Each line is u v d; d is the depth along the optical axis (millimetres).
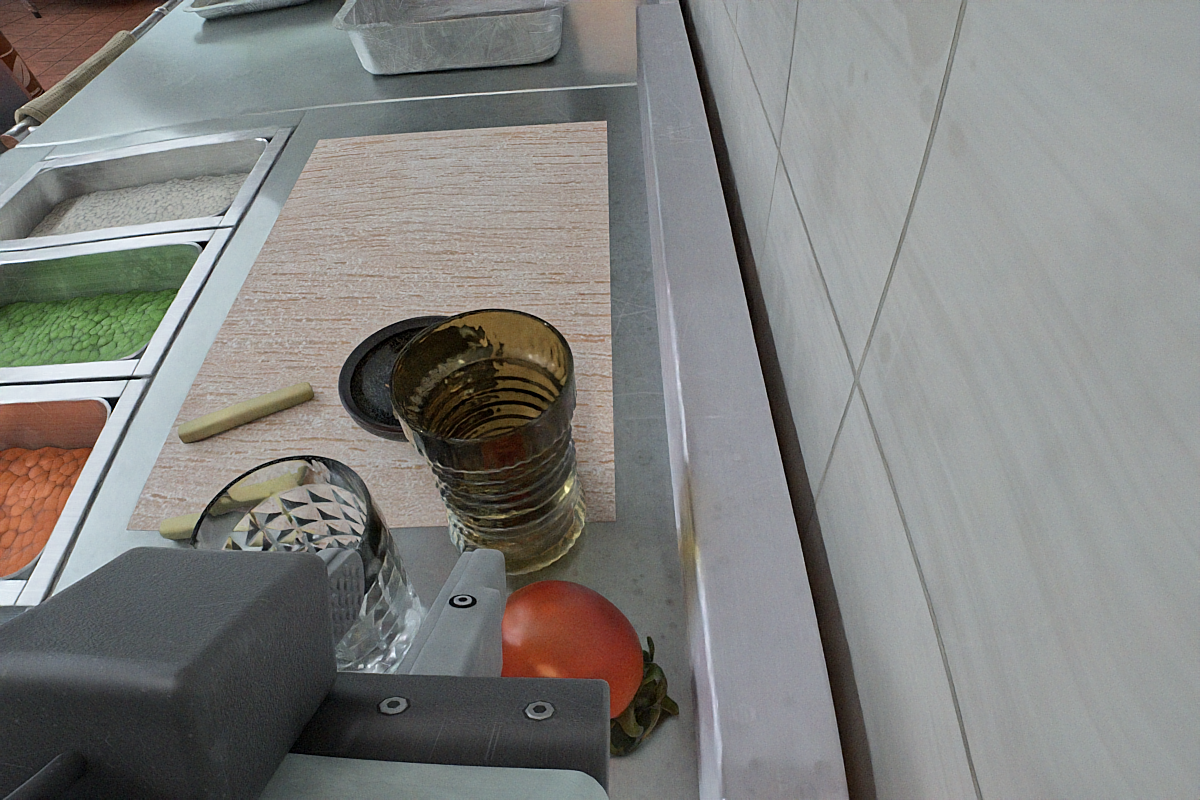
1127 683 104
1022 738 133
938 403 175
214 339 505
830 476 272
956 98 155
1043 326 127
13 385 516
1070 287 117
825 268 268
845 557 256
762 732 230
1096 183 107
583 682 104
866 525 232
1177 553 93
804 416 307
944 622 173
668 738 305
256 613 81
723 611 259
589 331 480
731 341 352
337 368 474
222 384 472
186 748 67
